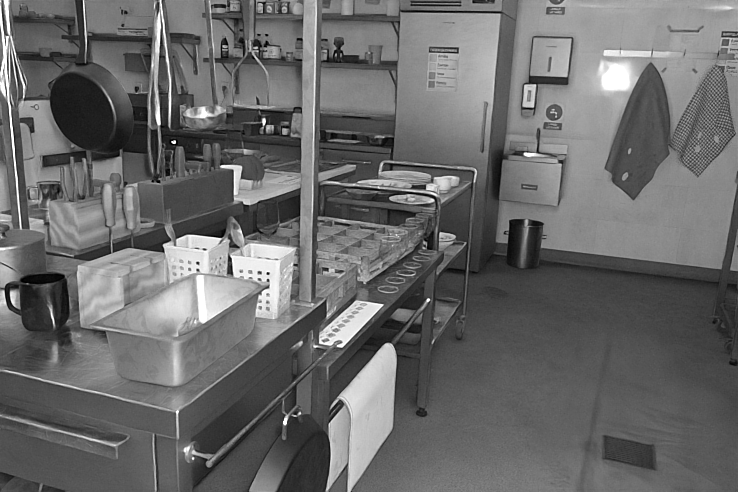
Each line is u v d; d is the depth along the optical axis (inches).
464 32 176.90
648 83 189.59
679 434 110.04
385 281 90.06
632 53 190.37
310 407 61.76
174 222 87.41
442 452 101.73
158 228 84.02
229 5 221.02
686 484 96.32
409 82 184.81
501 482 94.85
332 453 75.91
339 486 92.31
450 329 151.12
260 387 54.77
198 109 56.97
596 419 113.73
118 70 248.88
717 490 95.22
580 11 192.50
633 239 201.93
